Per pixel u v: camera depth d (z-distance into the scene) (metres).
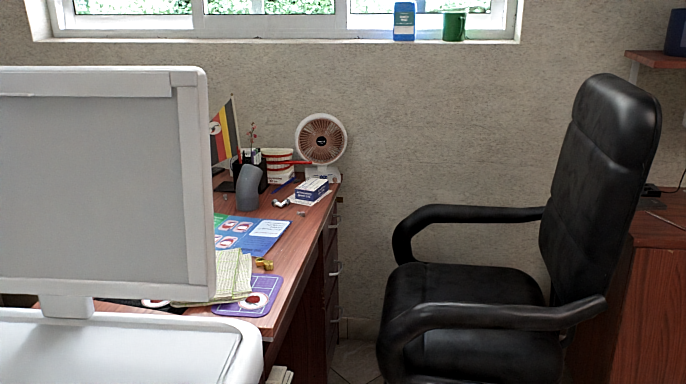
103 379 0.537
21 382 0.535
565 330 2.125
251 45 1.909
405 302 1.574
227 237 1.520
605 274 1.248
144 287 0.578
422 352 1.402
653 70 1.738
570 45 1.749
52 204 0.573
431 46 1.817
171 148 0.547
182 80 0.527
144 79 0.527
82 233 0.577
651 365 1.619
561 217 1.489
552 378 1.367
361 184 2.035
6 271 0.595
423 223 1.818
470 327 1.247
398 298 1.601
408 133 1.937
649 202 1.679
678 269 1.499
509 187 1.951
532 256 2.034
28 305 2.491
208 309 1.188
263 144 2.038
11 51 2.059
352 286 2.202
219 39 2.005
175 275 0.576
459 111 1.881
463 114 1.882
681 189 1.821
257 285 1.274
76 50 2.017
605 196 1.206
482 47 1.793
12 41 2.043
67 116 0.551
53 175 0.566
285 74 1.928
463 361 1.378
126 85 0.530
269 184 1.901
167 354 0.572
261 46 1.905
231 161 1.970
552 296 1.962
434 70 1.843
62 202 0.571
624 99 1.194
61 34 2.130
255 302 1.204
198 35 2.048
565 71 1.780
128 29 2.081
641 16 1.688
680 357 1.595
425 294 1.627
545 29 1.744
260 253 1.420
